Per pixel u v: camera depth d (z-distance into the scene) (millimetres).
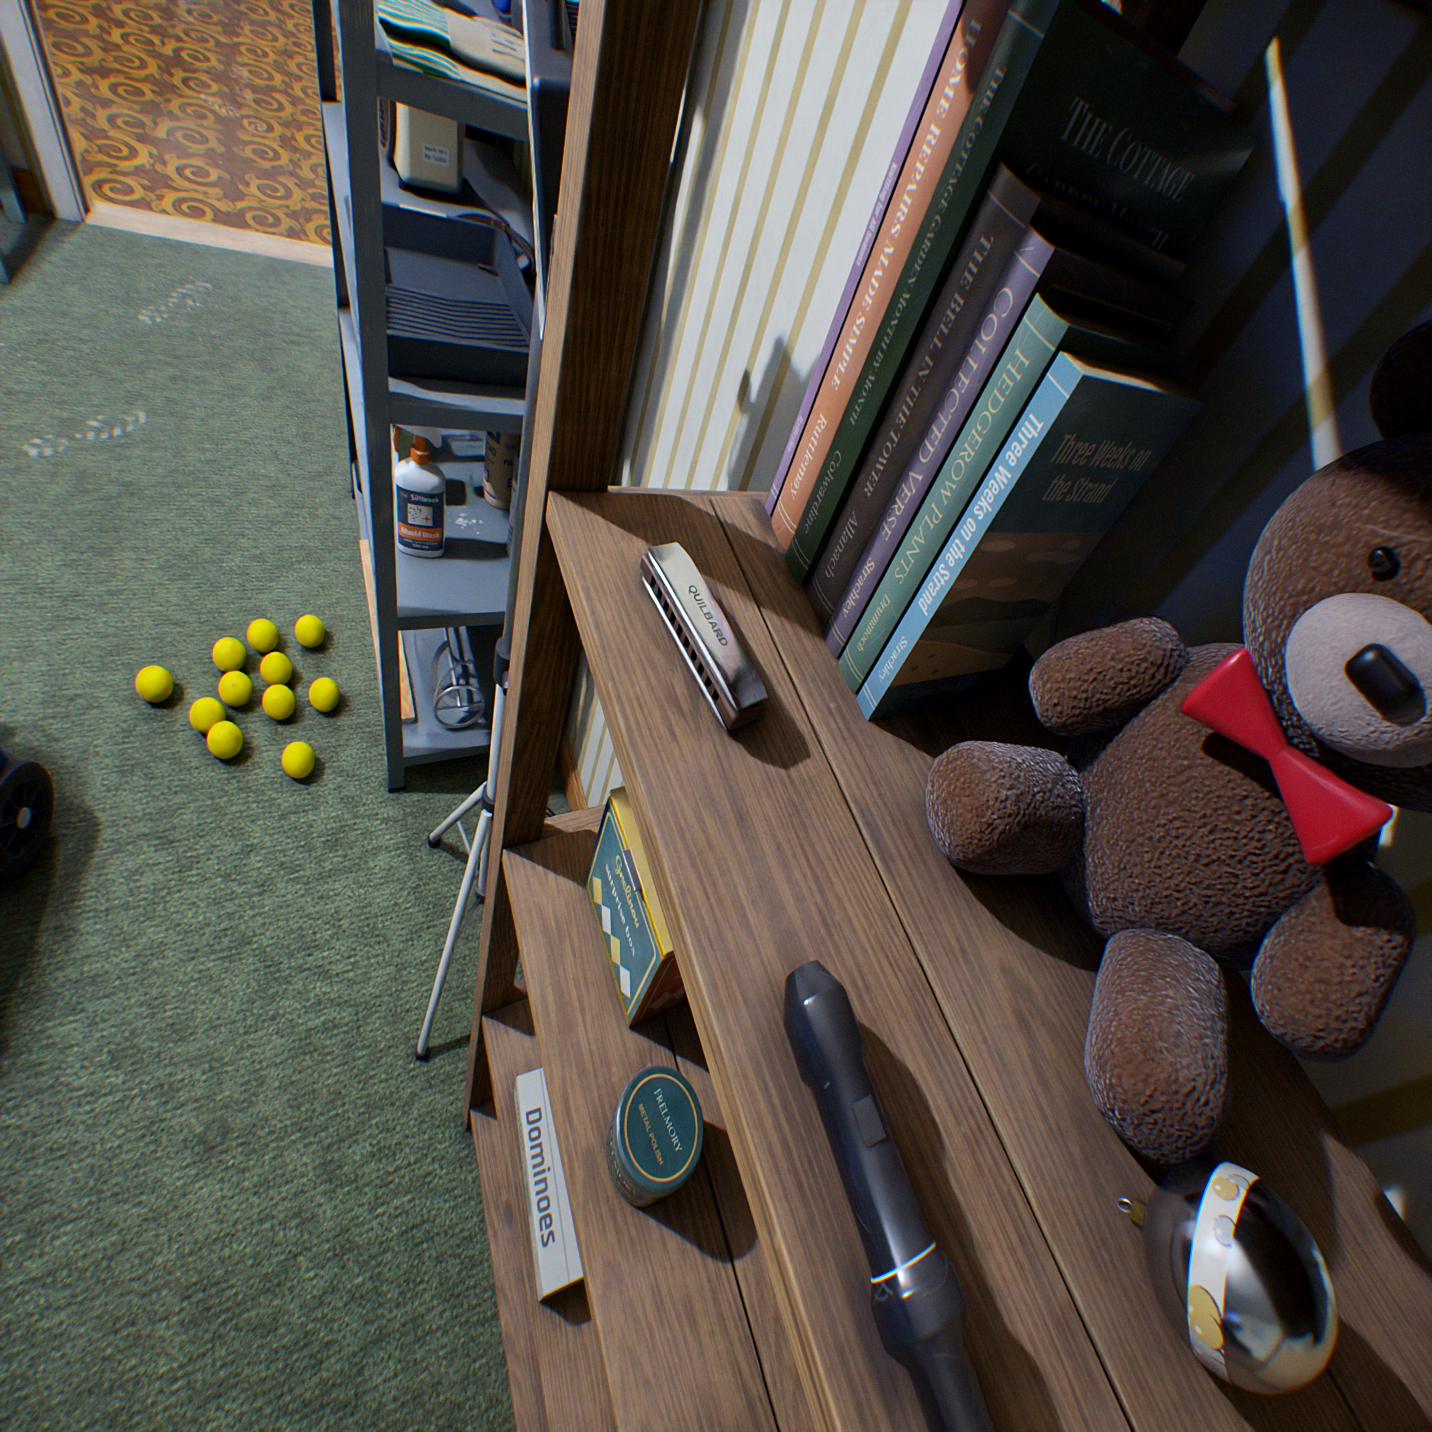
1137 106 301
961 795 320
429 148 1268
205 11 3223
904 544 348
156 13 3037
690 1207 537
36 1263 977
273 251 2431
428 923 1423
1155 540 434
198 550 1686
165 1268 1022
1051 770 330
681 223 942
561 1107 540
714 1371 487
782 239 745
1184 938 305
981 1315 241
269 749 1491
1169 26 367
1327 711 224
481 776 1648
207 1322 1009
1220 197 363
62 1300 968
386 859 1460
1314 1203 324
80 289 1997
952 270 312
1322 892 266
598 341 346
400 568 1290
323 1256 1093
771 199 756
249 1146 1131
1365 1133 367
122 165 2376
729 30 798
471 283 1211
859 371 372
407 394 993
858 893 320
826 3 652
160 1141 1093
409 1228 1151
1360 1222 328
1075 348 274
